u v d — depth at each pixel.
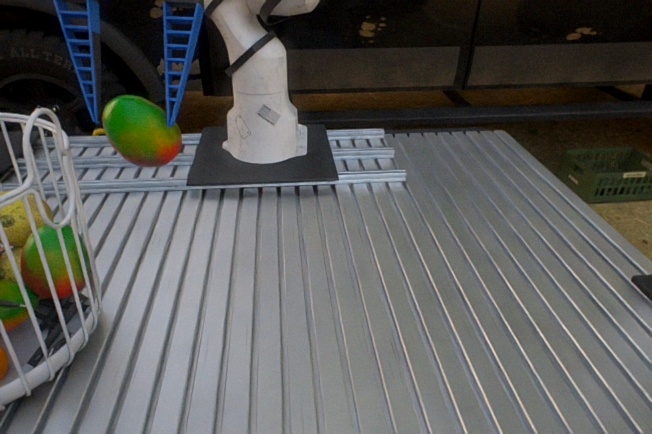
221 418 0.537
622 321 0.657
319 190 0.963
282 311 0.683
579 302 0.688
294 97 3.916
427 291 0.704
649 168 2.843
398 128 3.358
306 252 0.784
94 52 0.500
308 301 0.701
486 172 1.039
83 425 0.517
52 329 0.618
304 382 0.564
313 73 2.191
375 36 2.136
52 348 0.511
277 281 0.720
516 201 0.931
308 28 2.088
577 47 2.254
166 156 0.532
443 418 0.526
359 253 0.782
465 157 1.102
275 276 0.730
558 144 3.135
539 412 0.534
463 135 1.214
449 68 2.245
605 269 0.753
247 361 0.590
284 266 0.752
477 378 0.572
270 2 0.849
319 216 0.901
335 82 2.232
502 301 0.687
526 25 2.175
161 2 1.981
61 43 2.056
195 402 0.541
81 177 1.016
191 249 0.808
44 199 0.655
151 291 0.701
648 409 0.541
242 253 0.780
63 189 0.936
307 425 0.517
